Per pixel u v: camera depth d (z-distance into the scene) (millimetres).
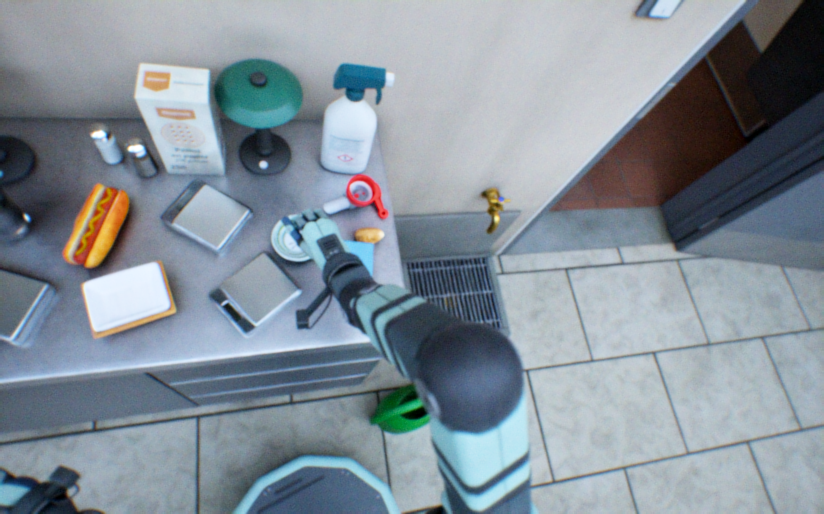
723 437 1966
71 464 1461
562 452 1798
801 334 2261
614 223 2274
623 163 2440
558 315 2019
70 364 768
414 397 1754
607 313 2076
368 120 873
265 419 1624
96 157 910
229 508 1503
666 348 2071
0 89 844
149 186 910
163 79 758
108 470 1475
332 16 813
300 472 1365
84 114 930
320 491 1357
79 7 727
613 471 1814
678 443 1912
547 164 1401
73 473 580
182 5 750
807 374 2179
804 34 1794
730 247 2211
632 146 2500
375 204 990
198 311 841
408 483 1643
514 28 901
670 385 2006
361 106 848
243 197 943
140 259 854
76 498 1432
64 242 838
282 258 912
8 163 854
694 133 2642
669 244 2299
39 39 766
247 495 1321
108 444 1501
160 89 750
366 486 1387
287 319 869
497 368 366
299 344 857
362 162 982
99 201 835
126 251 855
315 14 804
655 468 1852
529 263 2088
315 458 1392
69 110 914
